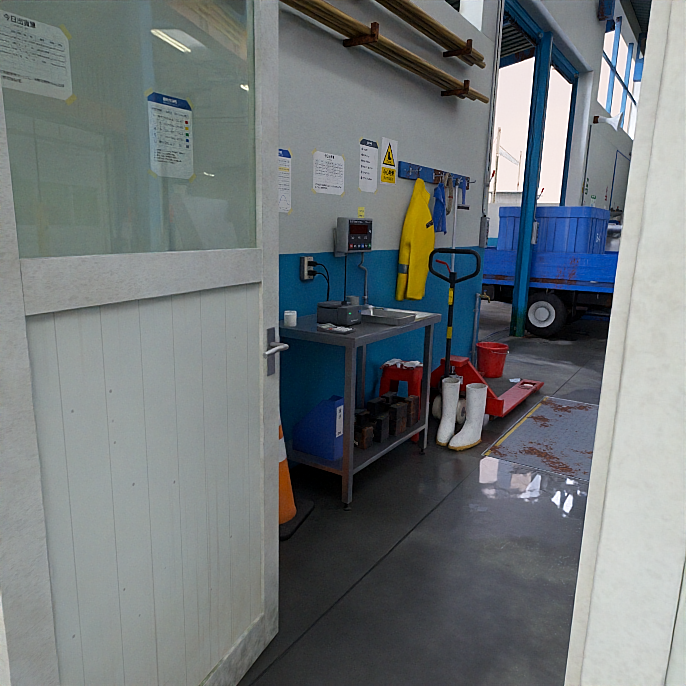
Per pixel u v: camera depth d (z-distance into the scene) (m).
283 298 2.904
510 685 1.701
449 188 4.330
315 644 1.846
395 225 3.799
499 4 4.743
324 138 3.009
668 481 0.246
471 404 3.520
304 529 2.541
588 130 8.343
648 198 0.232
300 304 3.033
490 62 4.806
